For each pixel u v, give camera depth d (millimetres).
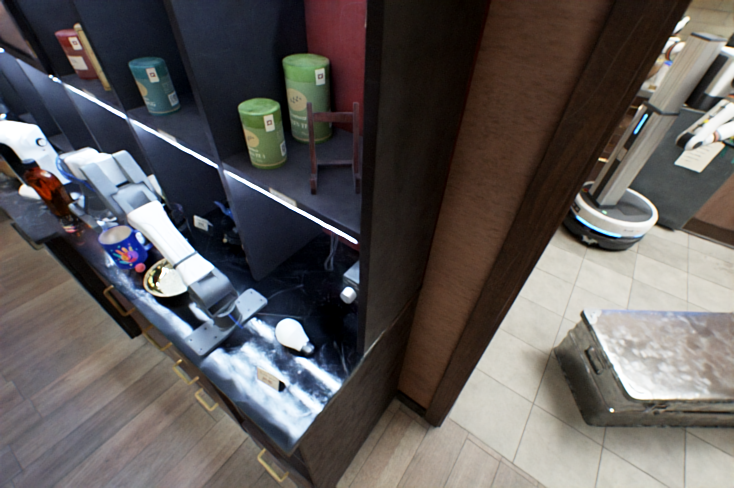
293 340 761
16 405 1454
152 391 1520
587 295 2031
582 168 535
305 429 667
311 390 722
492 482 1323
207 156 688
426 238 778
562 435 1456
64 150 1495
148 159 905
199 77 559
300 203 577
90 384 1531
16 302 1830
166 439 1383
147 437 1386
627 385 1271
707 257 2321
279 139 625
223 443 1381
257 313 857
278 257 960
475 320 897
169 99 788
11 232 2218
